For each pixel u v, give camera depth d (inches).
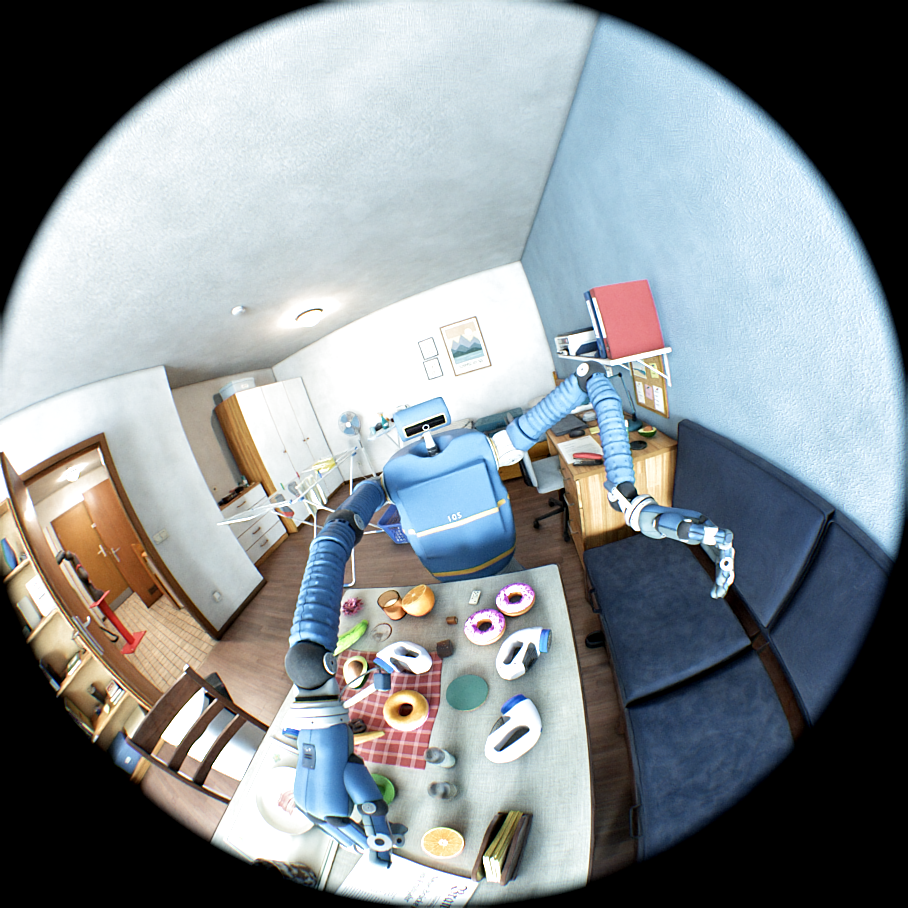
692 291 25.30
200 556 68.74
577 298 73.48
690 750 7.82
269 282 62.92
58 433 23.54
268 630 65.34
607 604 32.21
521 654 18.32
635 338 38.39
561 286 83.20
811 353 9.15
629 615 28.53
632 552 38.51
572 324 88.44
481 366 149.96
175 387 93.61
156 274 28.52
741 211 9.84
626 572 35.38
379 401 165.77
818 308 6.40
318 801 4.33
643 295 35.49
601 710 26.56
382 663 21.07
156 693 23.91
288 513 79.14
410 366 155.94
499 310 138.28
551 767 9.29
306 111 15.05
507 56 10.01
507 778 9.39
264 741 12.81
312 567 18.45
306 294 84.82
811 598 7.03
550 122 25.96
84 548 69.13
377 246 70.78
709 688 12.88
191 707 15.34
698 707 11.78
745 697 8.48
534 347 142.19
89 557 71.26
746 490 20.14
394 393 162.74
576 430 62.17
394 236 67.86
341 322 142.36
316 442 169.30
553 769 9.08
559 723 12.63
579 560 62.14
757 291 13.77
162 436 64.54
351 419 161.68
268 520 122.05
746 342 18.69
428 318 145.21
